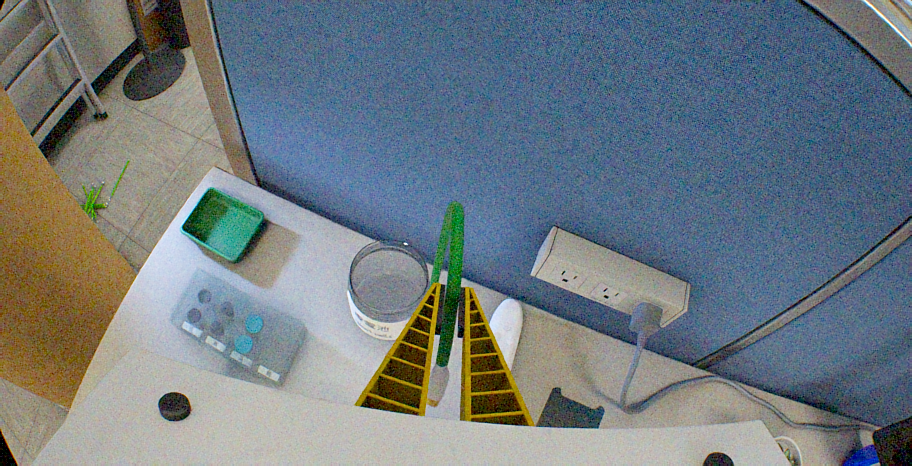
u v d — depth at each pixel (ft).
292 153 1.713
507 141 1.266
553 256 1.420
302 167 1.768
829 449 1.556
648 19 0.828
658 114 1.005
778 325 1.436
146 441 0.168
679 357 1.907
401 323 1.457
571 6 0.875
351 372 1.525
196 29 1.296
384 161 1.541
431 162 1.457
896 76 0.605
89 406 0.170
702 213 1.190
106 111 4.771
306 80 1.346
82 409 0.165
